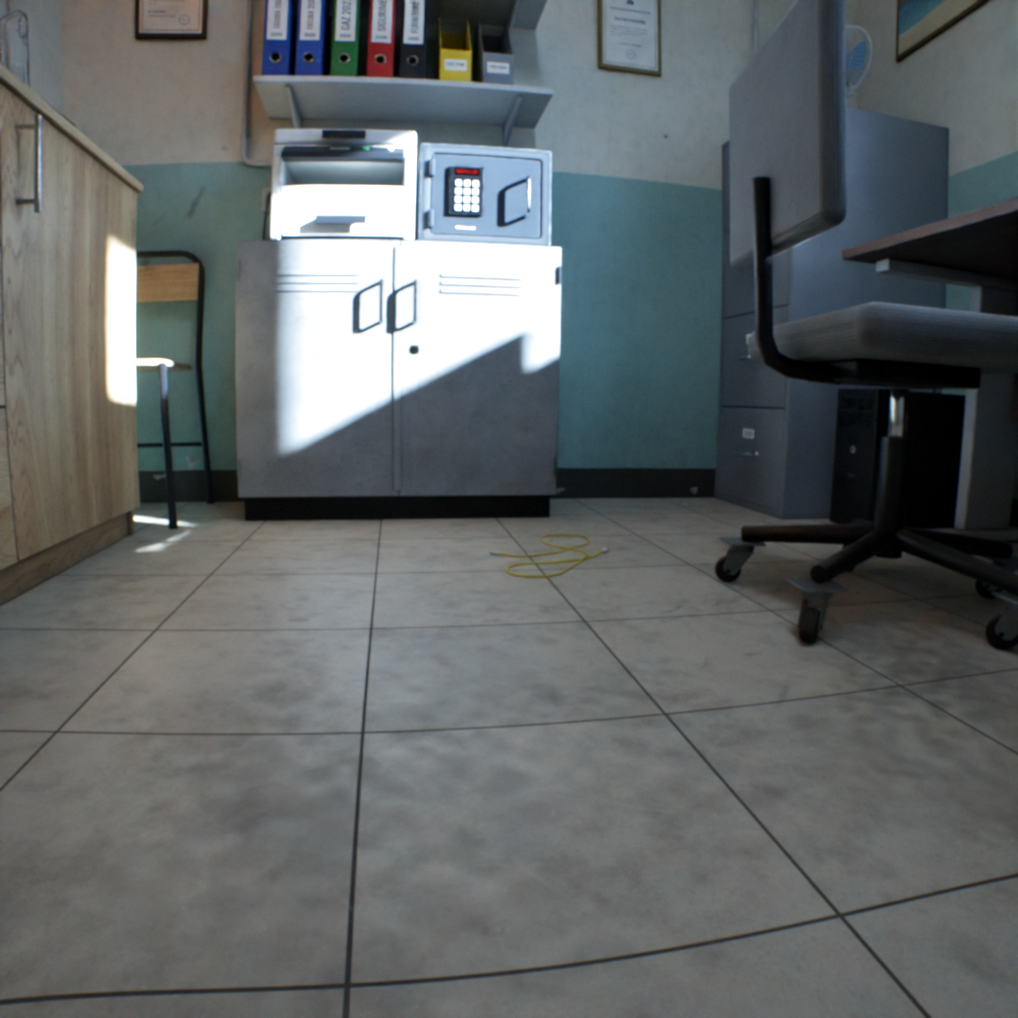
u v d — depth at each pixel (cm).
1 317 96.3
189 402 213.2
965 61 181.5
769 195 100.3
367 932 39.7
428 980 36.0
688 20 217.7
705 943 38.8
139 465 213.5
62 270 115.9
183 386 212.0
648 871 46.2
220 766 59.0
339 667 84.4
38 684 73.0
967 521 162.5
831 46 79.4
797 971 35.9
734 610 110.2
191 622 98.9
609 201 224.4
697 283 233.8
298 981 35.2
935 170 191.3
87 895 40.4
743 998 34.2
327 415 180.5
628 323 232.2
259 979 35.1
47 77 180.6
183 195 202.0
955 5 181.9
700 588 123.8
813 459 199.1
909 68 204.1
